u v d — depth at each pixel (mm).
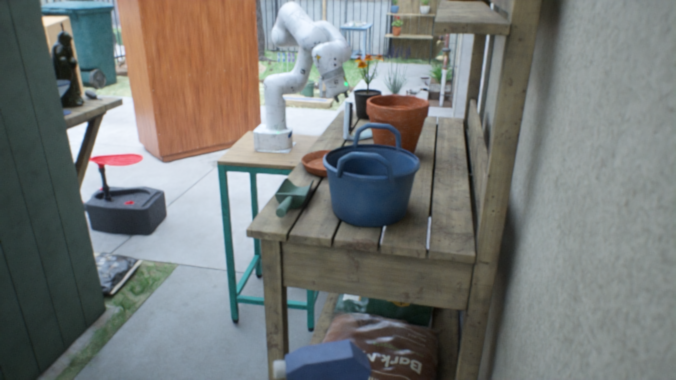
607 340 490
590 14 653
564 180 700
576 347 580
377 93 1903
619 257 480
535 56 1003
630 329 440
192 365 1873
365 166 1215
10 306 1649
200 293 2292
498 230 975
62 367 1862
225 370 1852
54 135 1768
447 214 1151
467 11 1045
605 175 539
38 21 1650
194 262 2535
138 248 2654
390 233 1061
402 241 1030
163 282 2369
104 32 6154
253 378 1818
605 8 594
